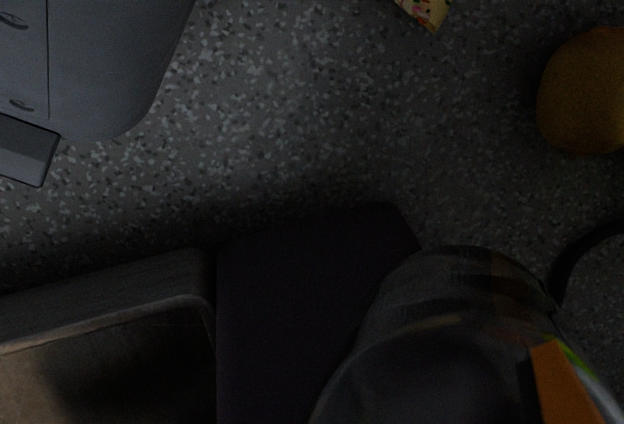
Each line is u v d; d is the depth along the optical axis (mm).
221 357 266
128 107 245
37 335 308
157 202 356
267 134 350
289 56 337
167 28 199
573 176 376
